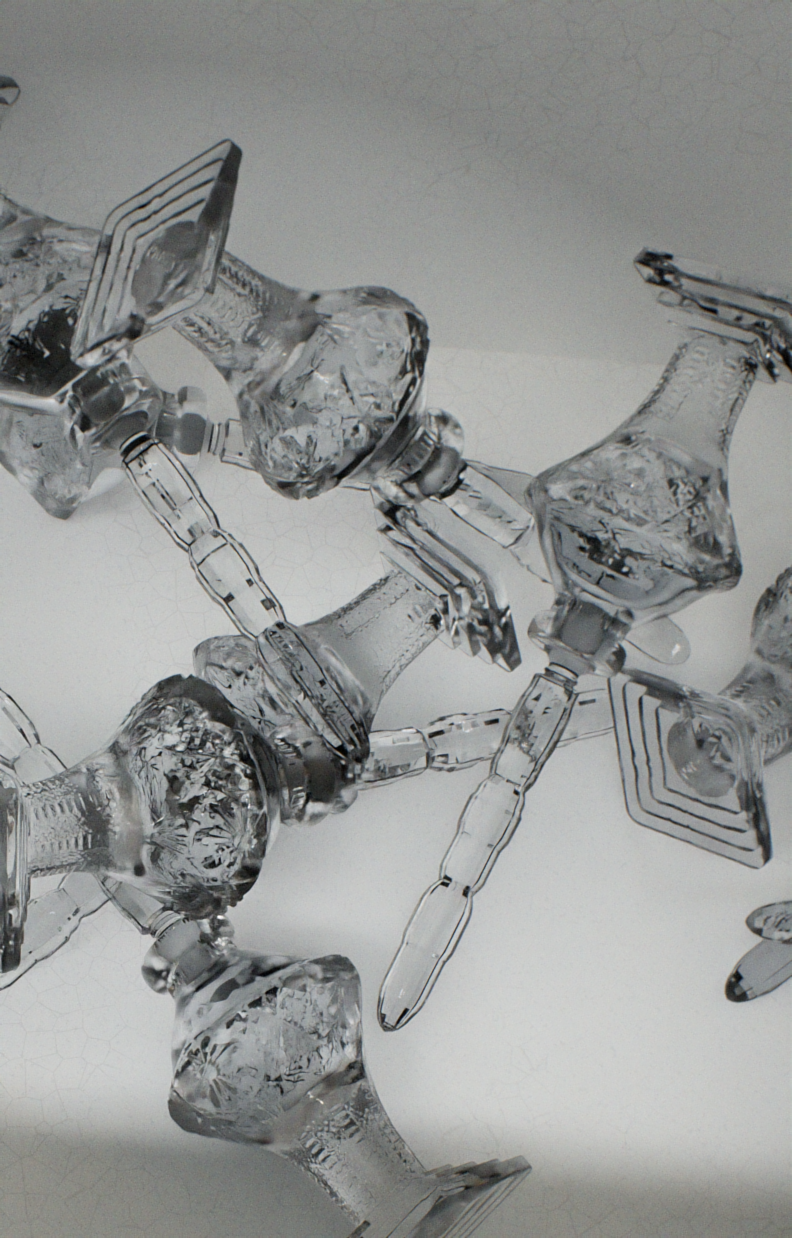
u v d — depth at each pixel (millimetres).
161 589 658
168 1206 583
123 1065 599
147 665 647
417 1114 594
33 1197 584
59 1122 592
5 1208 582
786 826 629
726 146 623
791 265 655
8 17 607
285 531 666
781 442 681
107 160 645
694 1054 602
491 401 686
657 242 653
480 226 653
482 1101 596
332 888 620
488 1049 602
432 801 631
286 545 664
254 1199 584
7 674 646
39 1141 590
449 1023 604
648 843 627
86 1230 580
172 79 619
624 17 591
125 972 609
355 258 667
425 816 629
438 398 686
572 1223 583
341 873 622
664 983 610
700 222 645
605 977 610
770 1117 595
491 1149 590
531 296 674
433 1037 603
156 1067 598
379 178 642
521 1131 593
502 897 620
